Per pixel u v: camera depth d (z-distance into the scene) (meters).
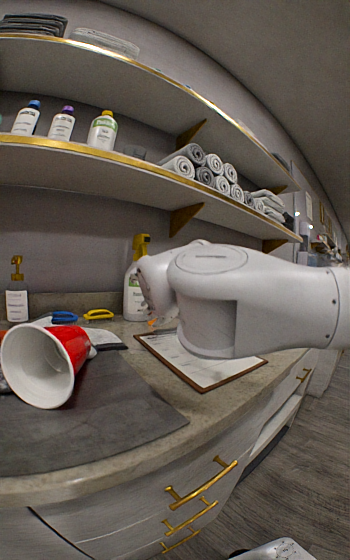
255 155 0.722
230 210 0.614
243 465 0.345
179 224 0.651
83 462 0.106
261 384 0.248
